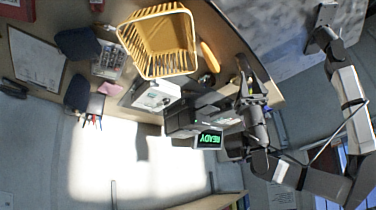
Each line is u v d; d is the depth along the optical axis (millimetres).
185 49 361
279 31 289
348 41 282
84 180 497
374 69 599
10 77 285
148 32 302
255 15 252
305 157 1028
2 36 153
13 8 115
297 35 296
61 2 176
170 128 656
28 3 129
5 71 251
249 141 329
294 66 425
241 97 339
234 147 345
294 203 949
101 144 634
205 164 1125
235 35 336
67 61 323
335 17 216
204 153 1173
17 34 175
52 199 347
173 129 637
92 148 591
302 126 1135
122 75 435
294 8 224
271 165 263
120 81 463
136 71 429
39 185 332
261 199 1212
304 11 225
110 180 587
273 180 249
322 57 374
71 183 446
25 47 220
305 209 845
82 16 224
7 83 302
